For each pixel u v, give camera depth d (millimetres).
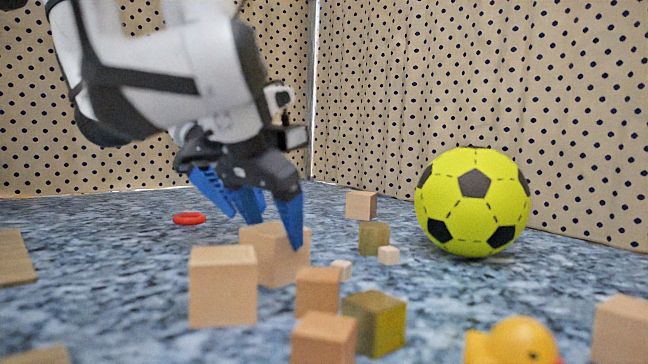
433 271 760
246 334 523
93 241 866
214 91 462
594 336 484
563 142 1024
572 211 1016
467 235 767
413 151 1387
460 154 799
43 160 1273
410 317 581
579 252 901
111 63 444
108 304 590
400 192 1415
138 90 447
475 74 1190
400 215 1189
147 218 1064
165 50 448
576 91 994
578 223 1010
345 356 417
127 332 518
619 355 467
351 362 442
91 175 1351
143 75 441
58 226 967
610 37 939
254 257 555
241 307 541
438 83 1282
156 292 634
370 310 473
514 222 763
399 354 490
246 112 572
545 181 1069
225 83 460
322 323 442
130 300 605
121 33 474
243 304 541
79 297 609
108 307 581
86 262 748
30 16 1216
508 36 1112
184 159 732
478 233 760
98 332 516
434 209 787
